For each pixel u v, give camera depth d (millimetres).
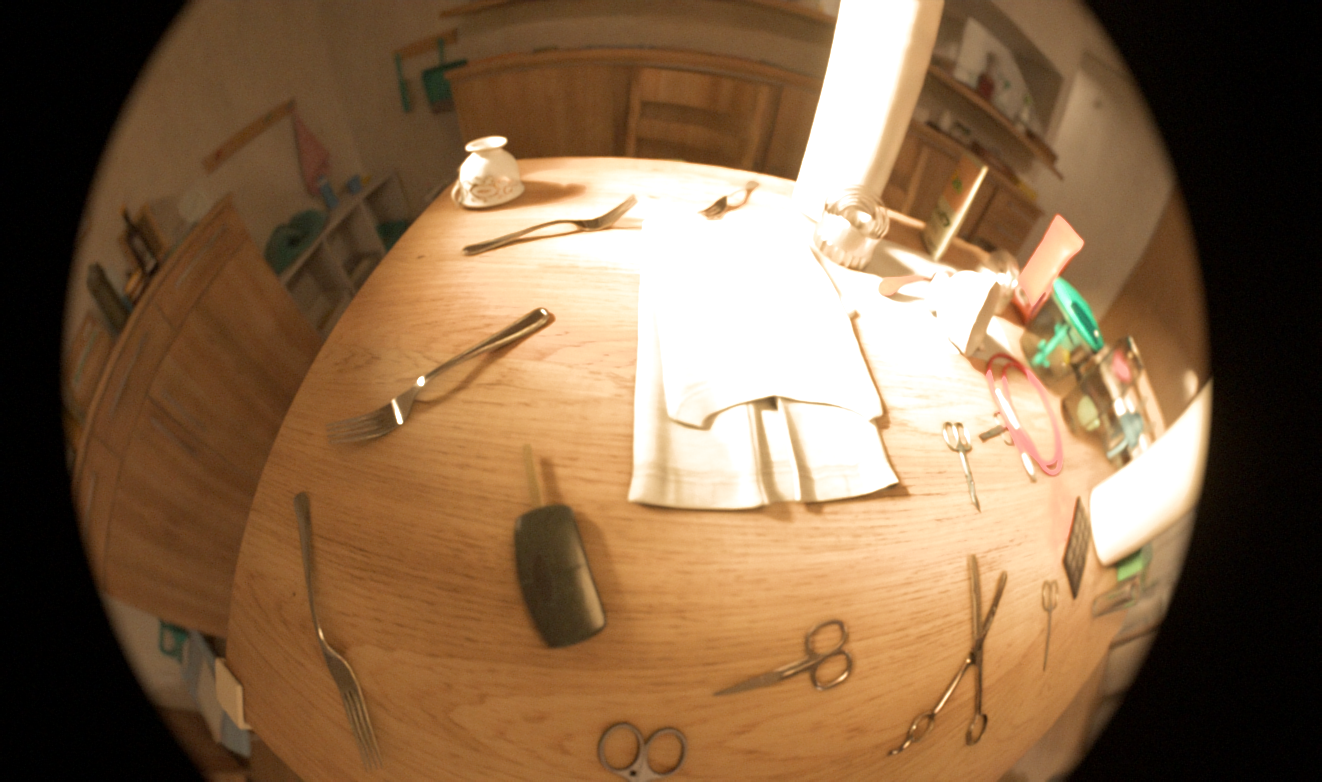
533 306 286
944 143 745
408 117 1118
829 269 337
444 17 637
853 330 284
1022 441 208
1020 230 855
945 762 67
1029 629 104
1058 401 242
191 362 382
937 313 312
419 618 147
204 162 347
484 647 143
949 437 219
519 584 166
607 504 196
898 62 190
